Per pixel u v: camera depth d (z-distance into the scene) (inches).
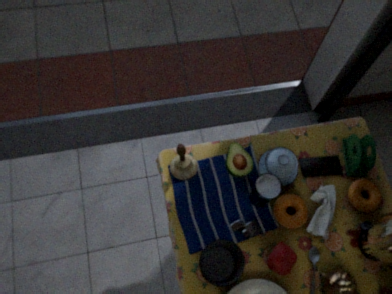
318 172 40.99
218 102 76.39
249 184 39.76
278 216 37.67
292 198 38.31
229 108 76.21
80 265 61.94
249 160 38.76
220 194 38.95
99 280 61.49
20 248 61.74
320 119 76.49
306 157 41.80
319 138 42.88
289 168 38.03
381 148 77.31
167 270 63.39
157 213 66.65
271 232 38.21
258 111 76.82
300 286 36.63
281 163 37.55
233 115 75.75
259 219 38.51
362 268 38.06
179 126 73.34
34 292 59.64
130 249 63.86
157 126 72.77
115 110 72.87
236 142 39.29
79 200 65.75
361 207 39.15
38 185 65.79
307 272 37.21
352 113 79.52
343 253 38.37
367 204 39.11
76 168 67.74
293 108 78.15
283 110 77.67
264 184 34.68
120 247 63.77
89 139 70.05
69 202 65.41
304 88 80.31
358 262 38.23
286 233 38.37
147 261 63.51
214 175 39.63
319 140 42.79
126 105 73.56
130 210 66.25
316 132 43.12
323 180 41.04
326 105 77.05
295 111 77.95
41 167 67.01
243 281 35.34
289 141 42.26
